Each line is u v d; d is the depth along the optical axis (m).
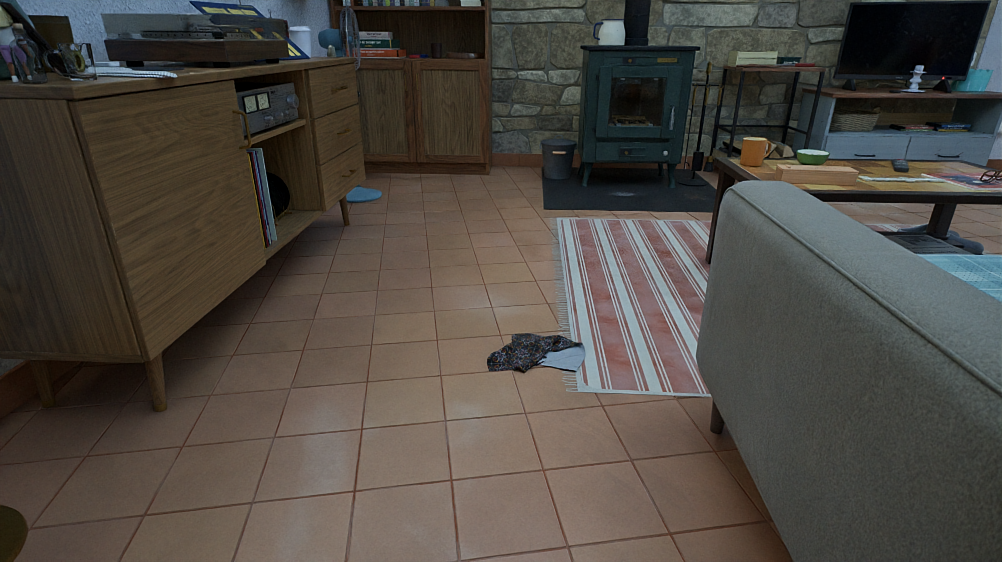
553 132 3.968
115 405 1.412
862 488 0.641
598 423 1.352
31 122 1.025
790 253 0.844
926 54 3.403
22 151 1.048
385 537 1.042
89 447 1.269
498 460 1.232
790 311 0.828
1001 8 3.513
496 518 1.084
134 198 1.162
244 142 1.598
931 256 1.132
